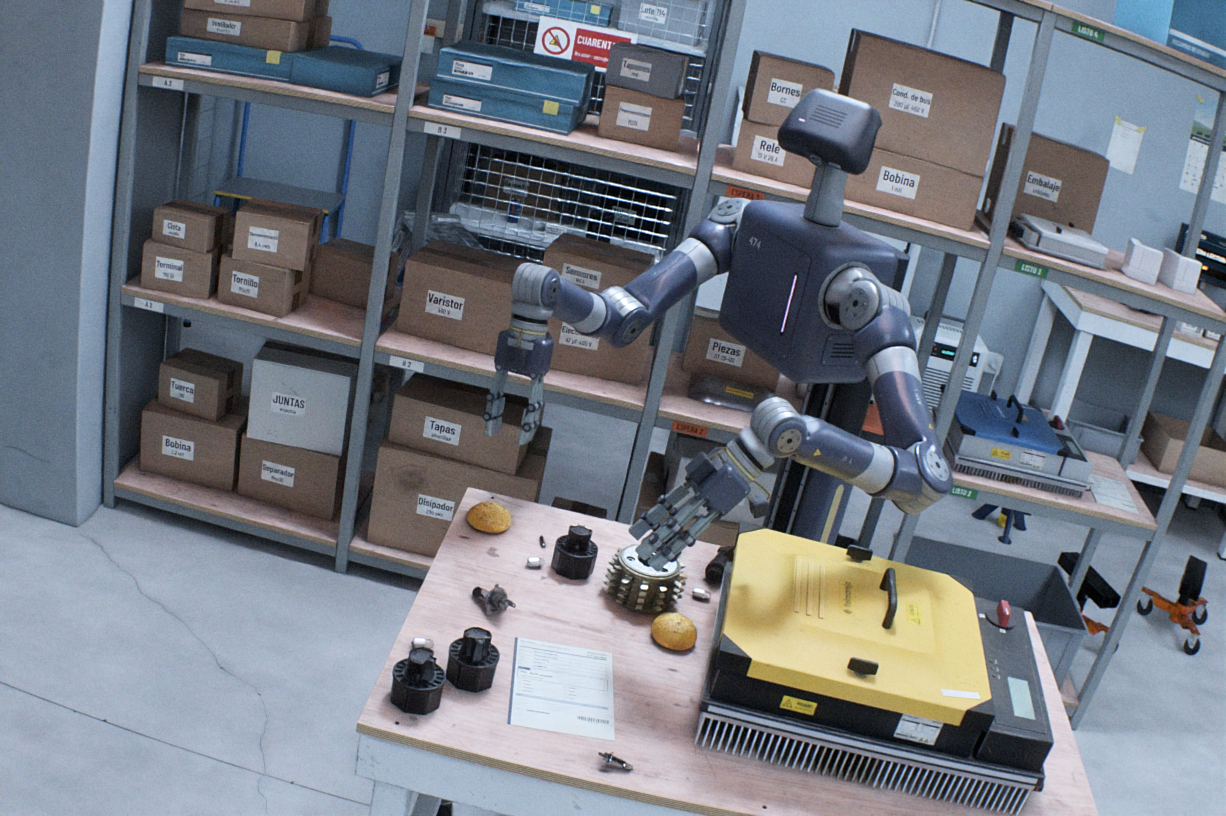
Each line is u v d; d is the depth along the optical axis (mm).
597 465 4259
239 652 2906
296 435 3315
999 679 1586
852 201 2766
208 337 4717
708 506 1648
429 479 3218
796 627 1577
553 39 4199
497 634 1757
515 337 1975
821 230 2068
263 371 3249
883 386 1862
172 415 3370
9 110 2837
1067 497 2911
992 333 4831
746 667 1521
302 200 4864
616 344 2220
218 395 3355
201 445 3387
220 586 3156
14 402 3153
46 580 3004
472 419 3153
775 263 2120
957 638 1634
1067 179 2846
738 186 2751
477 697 1607
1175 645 3651
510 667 1685
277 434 3319
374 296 3009
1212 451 4342
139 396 3540
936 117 2667
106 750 2465
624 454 4382
